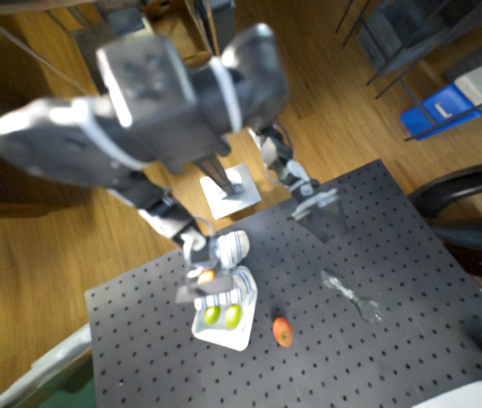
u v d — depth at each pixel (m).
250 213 1.362
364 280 0.532
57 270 1.295
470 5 1.476
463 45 1.625
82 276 1.284
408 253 0.548
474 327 0.514
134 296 0.529
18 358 1.206
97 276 1.282
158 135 0.177
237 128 0.231
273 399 0.480
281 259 0.556
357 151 1.459
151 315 0.518
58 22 0.923
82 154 0.185
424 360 0.498
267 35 0.186
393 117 1.515
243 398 0.480
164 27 0.980
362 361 0.495
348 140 1.480
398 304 0.526
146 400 0.484
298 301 0.521
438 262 0.543
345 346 0.501
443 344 0.505
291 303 0.520
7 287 1.282
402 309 0.519
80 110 0.172
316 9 1.739
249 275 0.481
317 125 1.511
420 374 0.492
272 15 1.736
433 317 0.516
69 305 1.251
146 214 0.361
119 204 1.384
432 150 1.452
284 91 0.200
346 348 0.500
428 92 1.553
